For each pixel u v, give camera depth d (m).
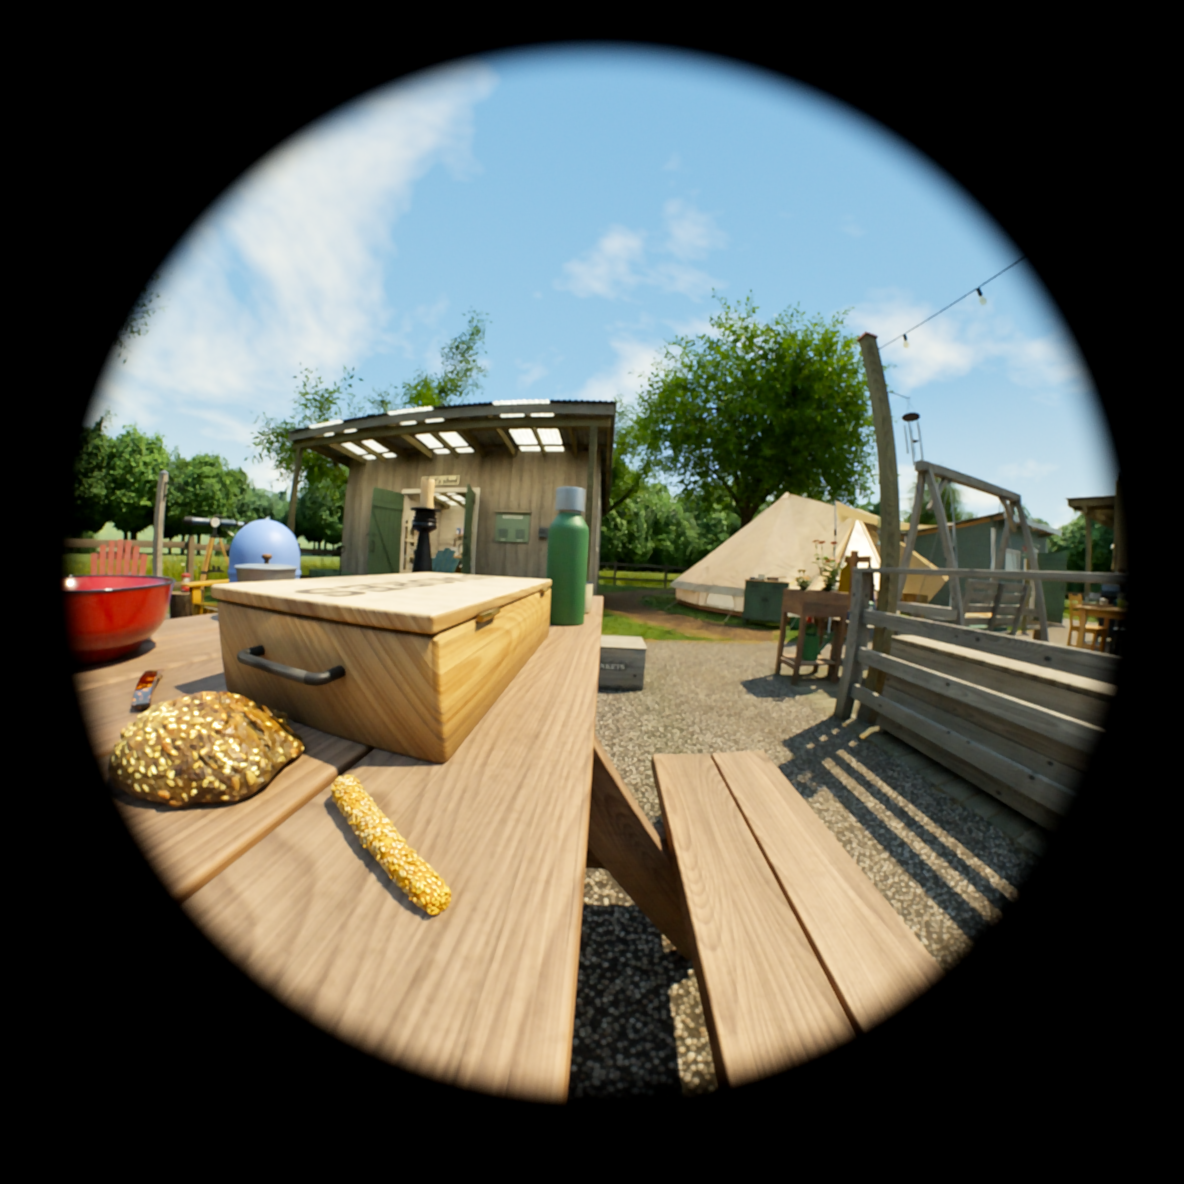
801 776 1.127
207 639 0.277
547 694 0.307
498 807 0.143
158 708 0.085
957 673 0.943
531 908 0.086
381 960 0.051
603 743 1.497
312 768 0.137
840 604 2.221
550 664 0.403
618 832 0.429
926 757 1.042
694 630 4.554
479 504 5.503
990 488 1.837
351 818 0.102
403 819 0.120
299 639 0.173
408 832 0.113
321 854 0.084
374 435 4.081
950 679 0.922
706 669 2.745
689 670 2.716
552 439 5.070
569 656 0.445
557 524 0.659
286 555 1.454
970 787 0.741
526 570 5.511
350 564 5.622
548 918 0.082
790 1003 0.141
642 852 0.429
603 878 0.700
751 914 0.268
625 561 45.056
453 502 9.505
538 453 5.444
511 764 0.185
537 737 0.223
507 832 0.126
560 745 0.214
